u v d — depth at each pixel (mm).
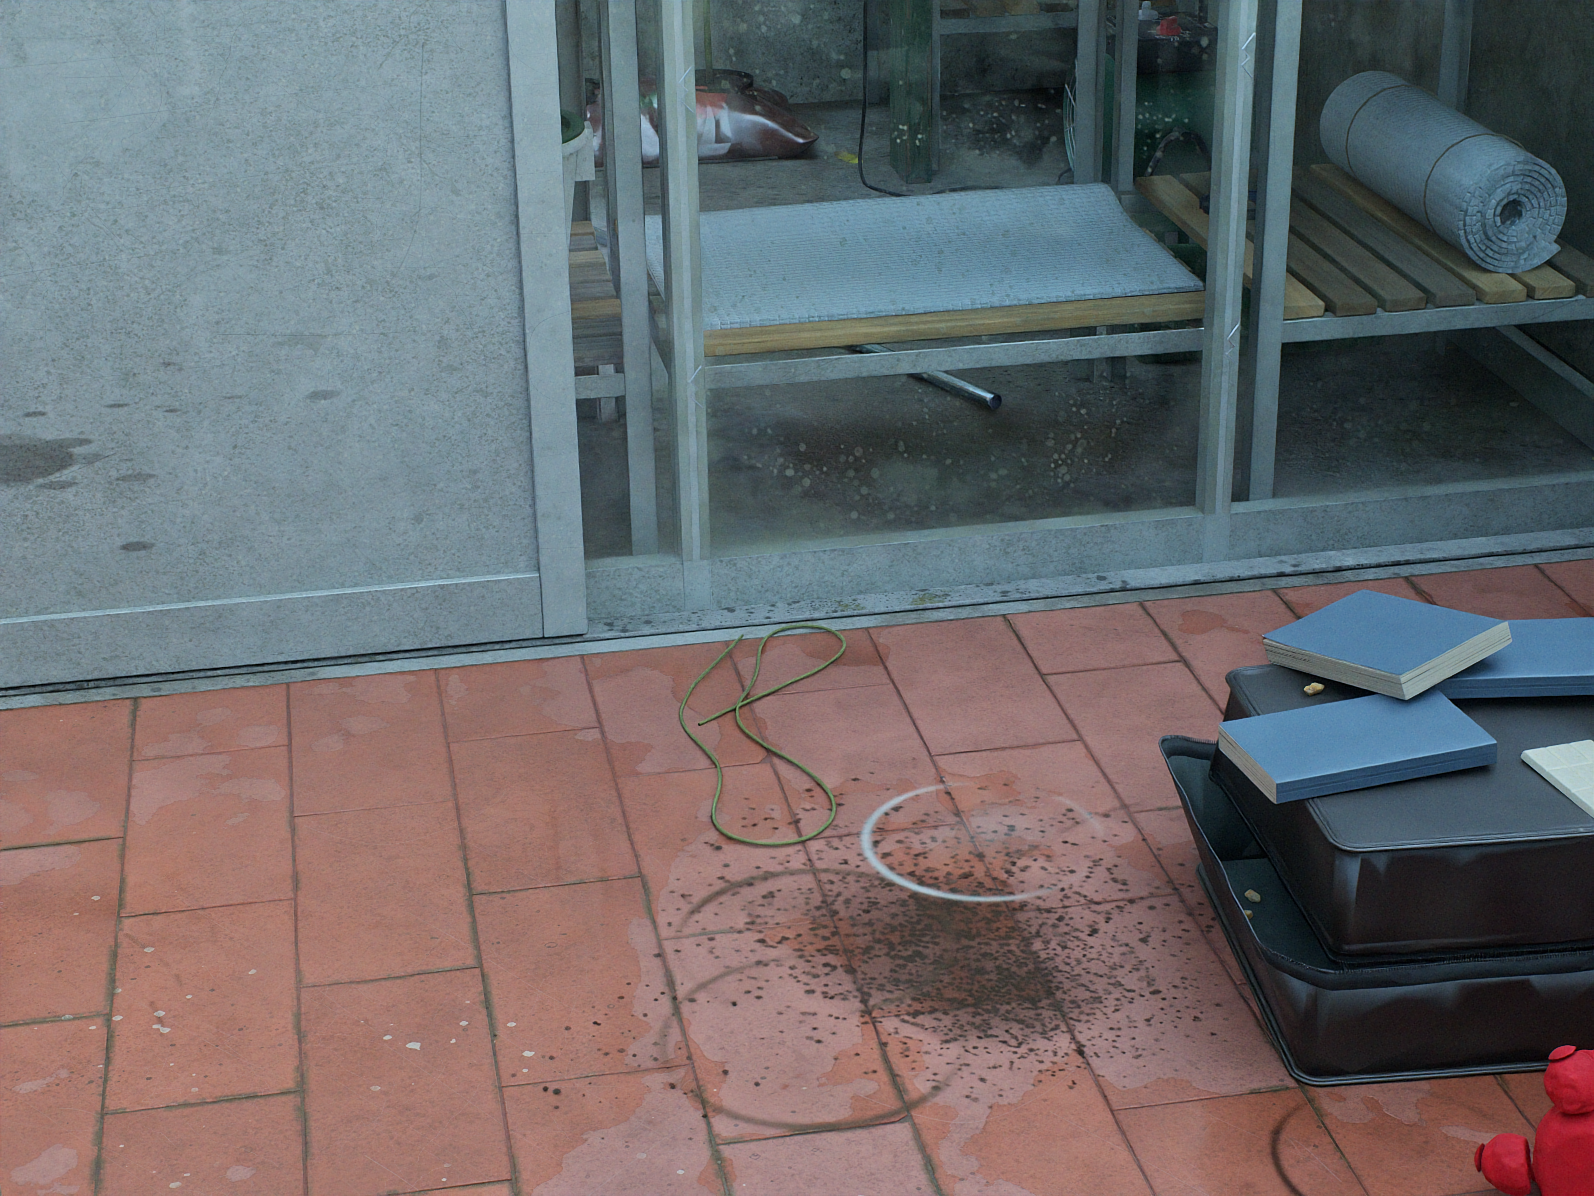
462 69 2468
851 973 2140
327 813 2402
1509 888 1940
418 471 2617
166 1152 1938
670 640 2721
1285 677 2193
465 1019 2091
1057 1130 1945
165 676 2649
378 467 2607
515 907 2245
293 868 2313
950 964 2150
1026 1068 2017
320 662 2674
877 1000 2106
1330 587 2814
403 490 2622
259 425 2568
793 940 2189
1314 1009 1955
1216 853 2285
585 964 2161
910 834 2348
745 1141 1941
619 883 2278
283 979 2148
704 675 2637
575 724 2552
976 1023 2074
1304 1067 1994
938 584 2819
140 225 2470
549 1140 1944
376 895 2267
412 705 2596
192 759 2499
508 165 2512
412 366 2573
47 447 2538
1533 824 1935
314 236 2504
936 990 2115
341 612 2651
